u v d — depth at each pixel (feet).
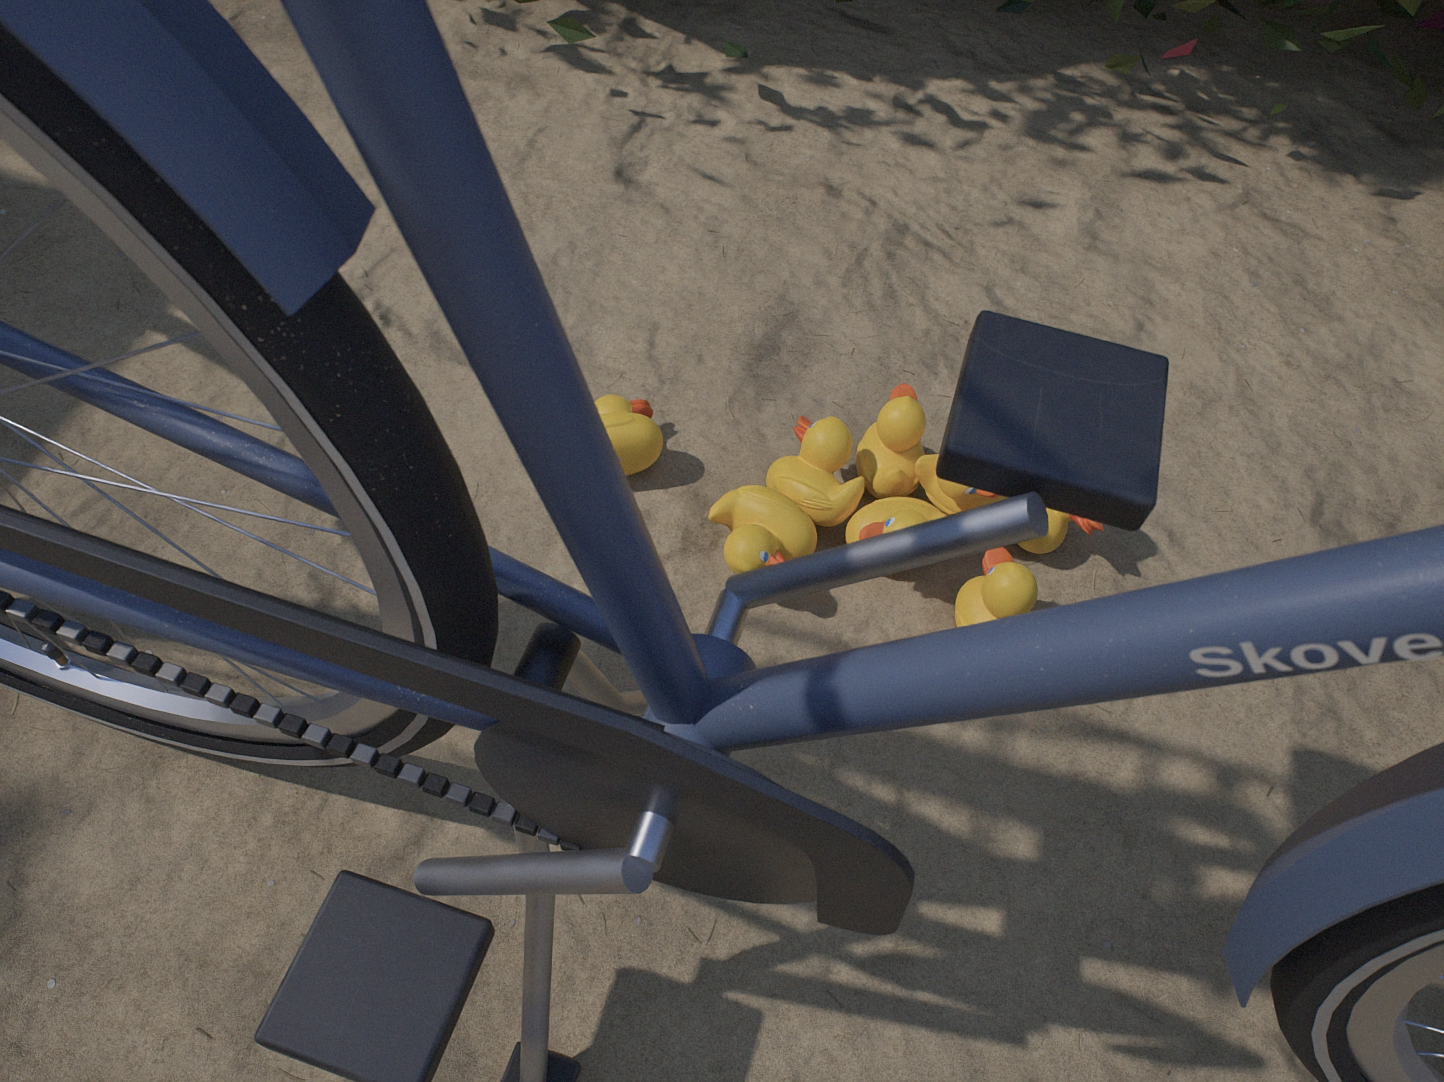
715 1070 2.243
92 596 1.516
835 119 4.181
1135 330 3.614
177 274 1.026
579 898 2.422
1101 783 2.675
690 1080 2.229
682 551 2.986
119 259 3.477
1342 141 4.339
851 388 3.383
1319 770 2.743
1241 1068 2.317
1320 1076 1.890
